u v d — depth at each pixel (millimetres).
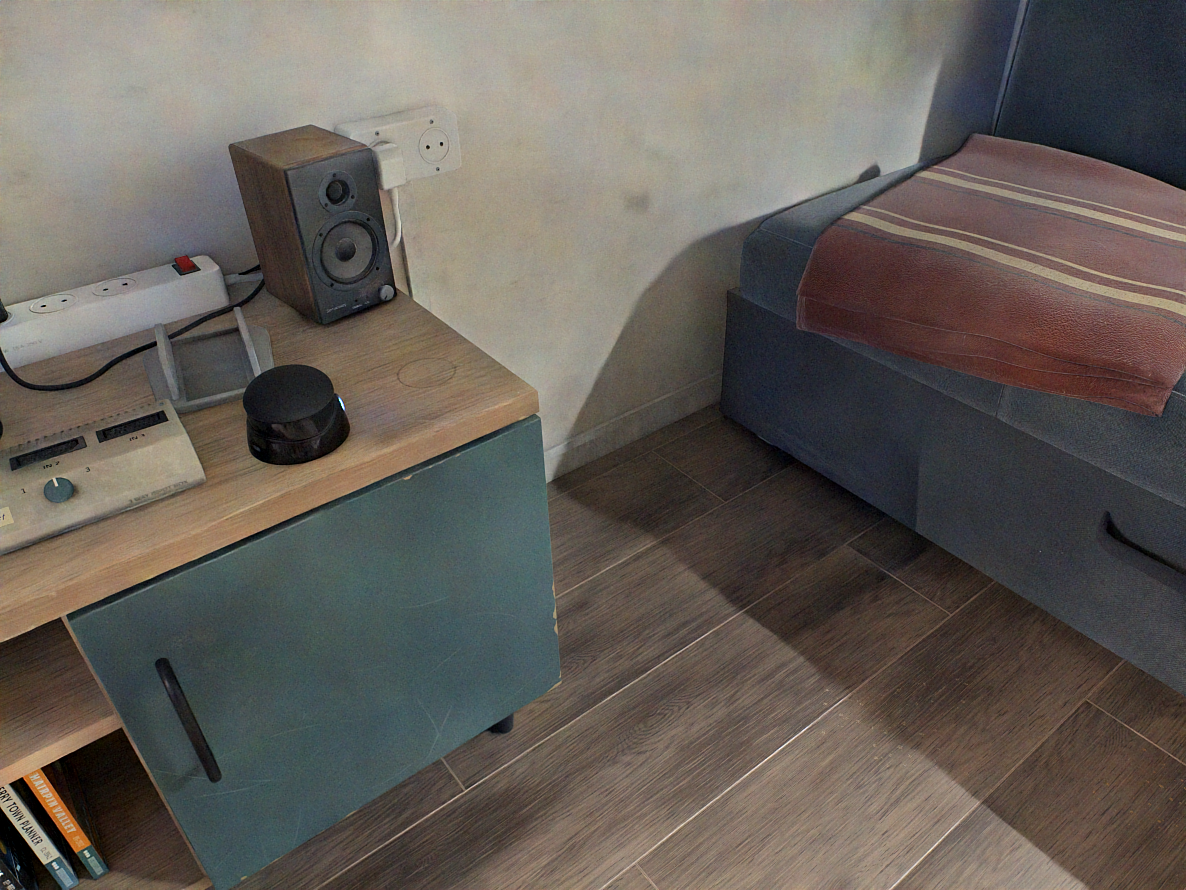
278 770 805
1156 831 980
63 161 879
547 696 1151
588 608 1278
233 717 742
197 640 684
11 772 670
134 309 894
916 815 1002
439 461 755
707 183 1451
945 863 956
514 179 1216
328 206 844
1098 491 1053
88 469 654
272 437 699
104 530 649
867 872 950
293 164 814
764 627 1240
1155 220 1268
